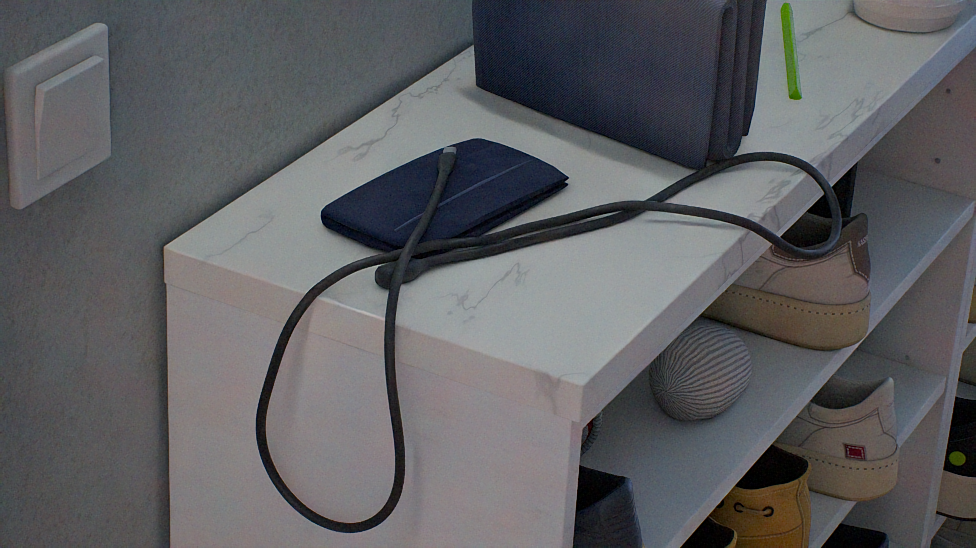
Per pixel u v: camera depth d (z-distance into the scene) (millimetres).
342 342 1400
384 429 1414
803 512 1778
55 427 1404
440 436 1395
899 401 2061
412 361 1379
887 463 1909
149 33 1377
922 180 2038
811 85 1697
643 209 1497
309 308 1402
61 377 1395
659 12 1530
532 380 1341
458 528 1417
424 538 1433
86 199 1368
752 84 1574
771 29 1783
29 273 1339
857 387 1935
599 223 1485
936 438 2133
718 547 1727
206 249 1440
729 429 1682
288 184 1521
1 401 1349
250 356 1445
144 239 1433
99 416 1443
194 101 1439
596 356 1352
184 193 1458
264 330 1430
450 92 1656
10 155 1287
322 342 1411
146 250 1438
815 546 1875
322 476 1455
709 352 1665
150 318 1463
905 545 2195
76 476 1439
